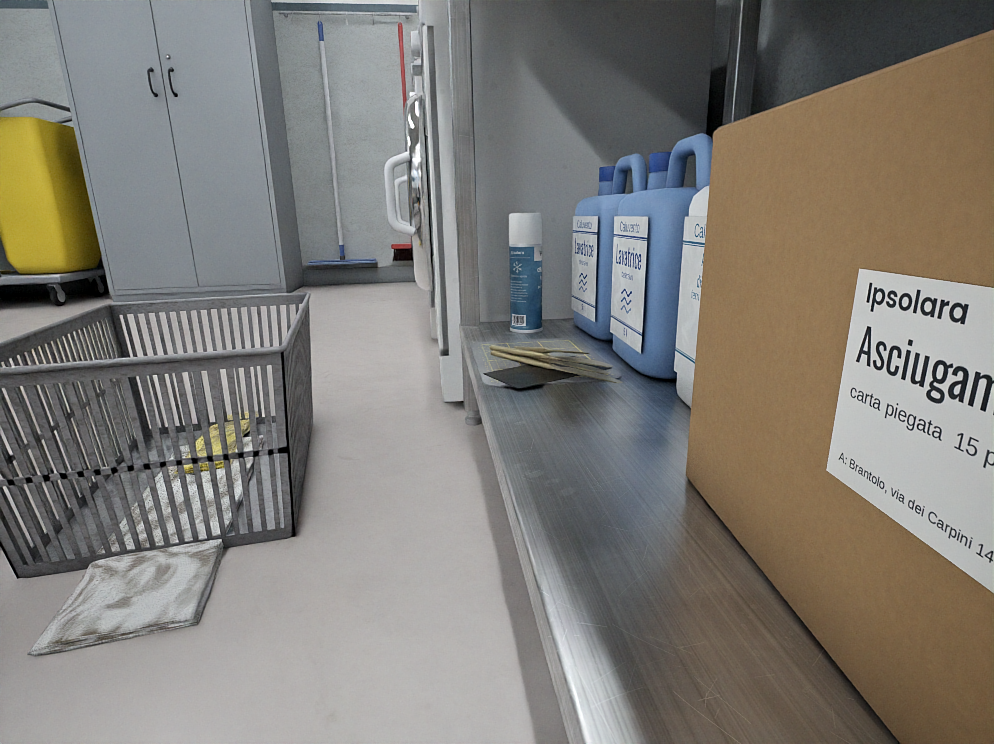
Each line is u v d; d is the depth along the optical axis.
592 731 0.218
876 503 0.216
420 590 0.610
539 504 0.391
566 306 1.149
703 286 0.378
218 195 2.799
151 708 0.466
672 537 0.348
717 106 1.151
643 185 0.816
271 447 0.665
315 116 3.152
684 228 0.561
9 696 0.480
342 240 3.296
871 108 0.212
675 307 0.641
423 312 2.367
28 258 2.723
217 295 2.943
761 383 0.304
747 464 0.323
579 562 0.325
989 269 0.165
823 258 0.245
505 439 0.506
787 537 0.282
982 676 0.171
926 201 0.187
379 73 3.131
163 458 0.635
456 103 0.916
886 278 0.207
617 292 0.763
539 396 0.622
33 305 2.851
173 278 2.883
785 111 0.271
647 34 1.021
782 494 0.285
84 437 0.605
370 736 0.438
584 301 0.927
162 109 2.660
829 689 0.235
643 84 1.045
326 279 3.404
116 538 0.653
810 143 0.251
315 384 1.375
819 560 0.255
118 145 2.679
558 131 1.050
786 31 0.920
